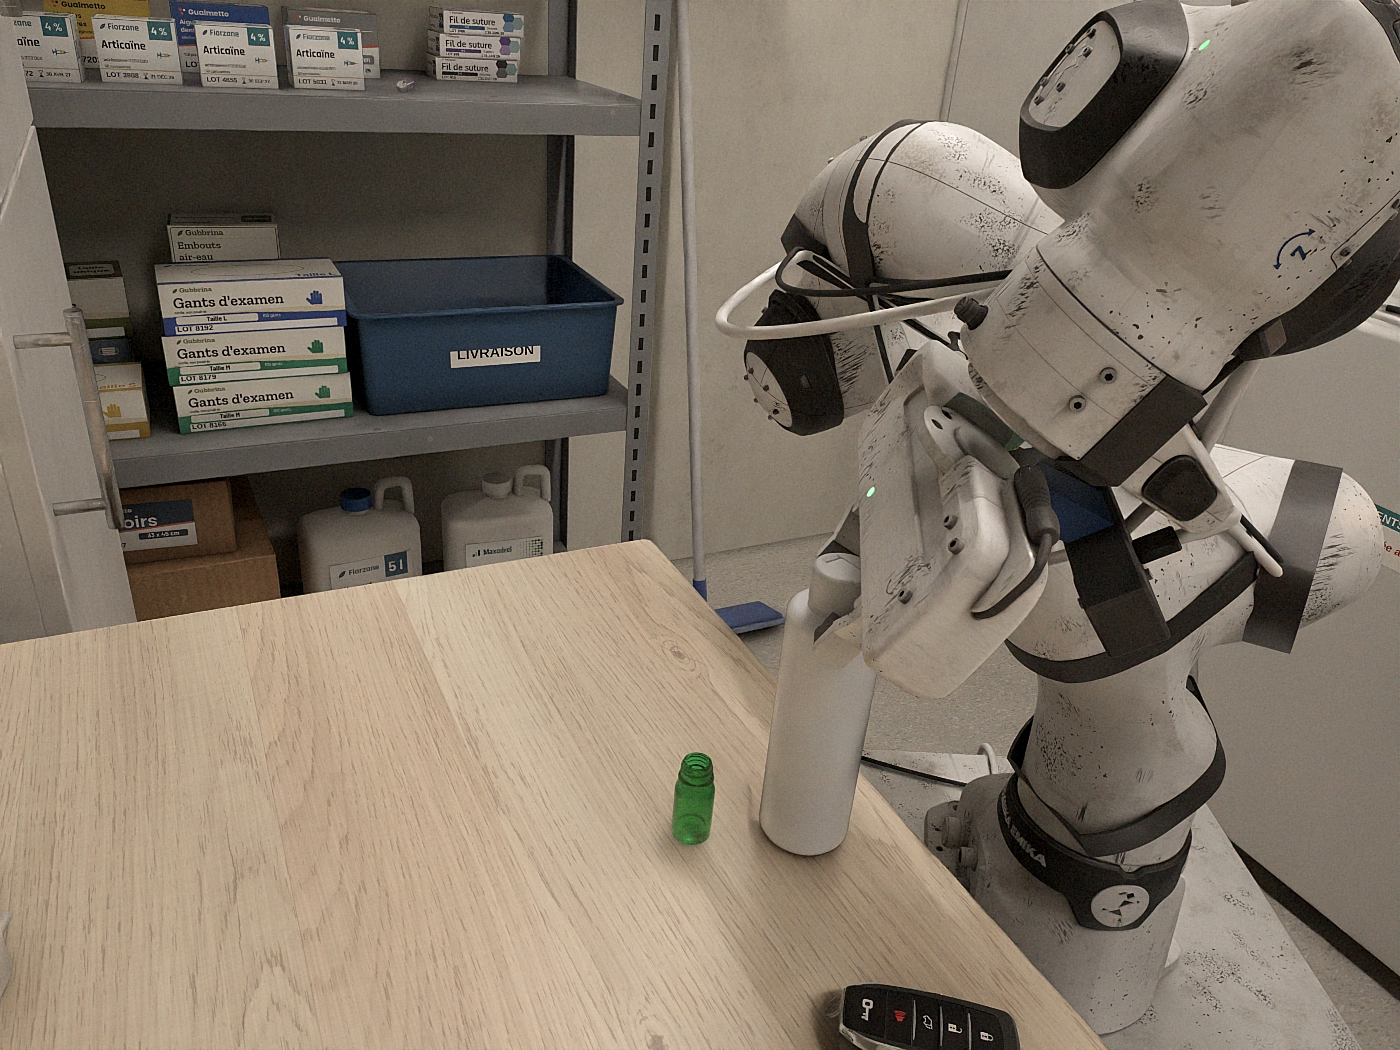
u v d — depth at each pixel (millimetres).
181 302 1388
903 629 398
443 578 796
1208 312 375
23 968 471
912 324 667
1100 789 640
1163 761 618
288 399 1507
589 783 606
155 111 1223
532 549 1867
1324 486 590
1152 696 585
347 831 559
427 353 1553
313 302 1462
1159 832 647
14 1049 436
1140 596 419
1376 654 1382
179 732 619
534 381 1650
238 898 514
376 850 549
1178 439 409
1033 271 405
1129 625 428
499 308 1561
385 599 764
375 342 1511
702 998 483
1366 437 1353
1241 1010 737
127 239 1617
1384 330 1318
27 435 703
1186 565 550
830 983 496
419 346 1542
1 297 688
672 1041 463
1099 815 648
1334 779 1462
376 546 1746
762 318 814
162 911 504
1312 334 462
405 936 502
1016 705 1983
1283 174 345
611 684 693
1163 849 658
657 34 1439
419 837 559
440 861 545
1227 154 351
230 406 1474
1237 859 871
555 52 1772
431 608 758
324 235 1742
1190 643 571
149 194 1604
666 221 2005
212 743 612
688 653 731
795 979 497
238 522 1668
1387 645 1368
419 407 1590
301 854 542
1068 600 545
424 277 1790
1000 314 413
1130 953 697
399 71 1644
